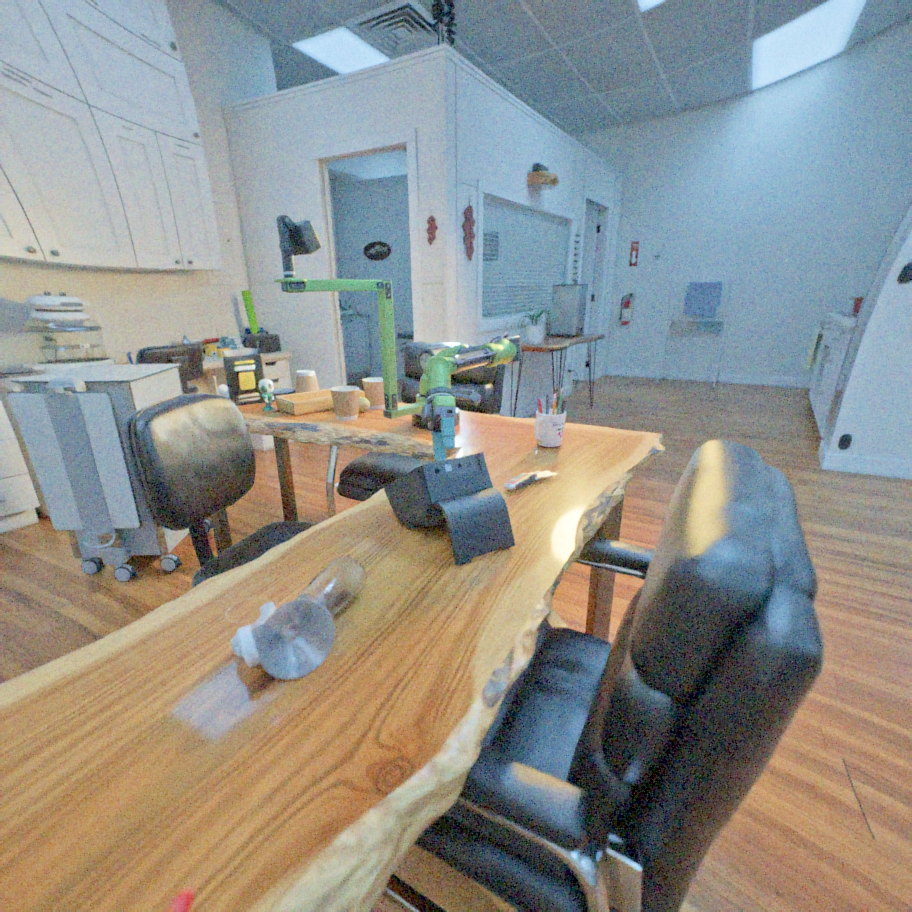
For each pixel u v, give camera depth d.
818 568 2.271
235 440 1.611
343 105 3.380
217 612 0.741
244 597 0.776
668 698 0.529
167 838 0.446
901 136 5.304
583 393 6.023
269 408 1.970
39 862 0.452
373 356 7.228
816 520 2.725
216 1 3.854
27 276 3.099
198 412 1.500
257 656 0.611
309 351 4.199
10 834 0.475
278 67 4.620
